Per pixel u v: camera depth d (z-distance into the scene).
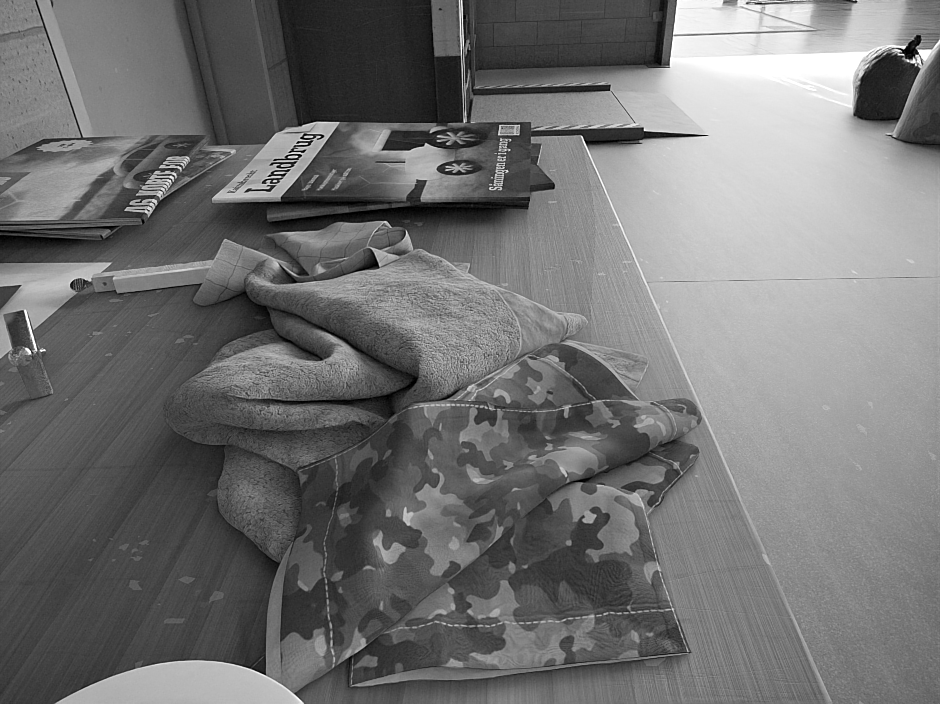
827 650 1.156
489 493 0.289
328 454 0.321
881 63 4.068
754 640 0.254
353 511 0.272
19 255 0.605
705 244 2.642
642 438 0.334
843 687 1.099
